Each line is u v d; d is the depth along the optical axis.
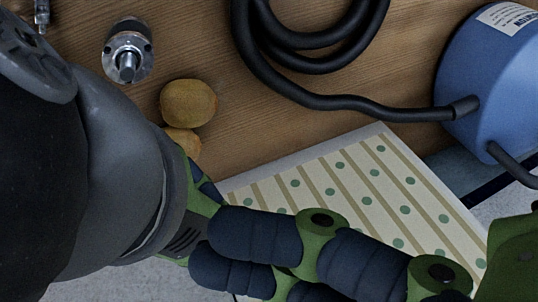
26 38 0.055
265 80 0.320
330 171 0.408
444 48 0.427
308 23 0.339
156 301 0.315
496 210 0.463
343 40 0.366
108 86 0.090
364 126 0.459
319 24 0.344
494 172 0.516
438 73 0.432
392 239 0.327
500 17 0.362
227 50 0.327
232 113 0.374
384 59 0.403
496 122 0.373
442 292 0.060
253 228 0.083
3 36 0.051
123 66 0.218
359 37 0.352
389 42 0.389
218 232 0.083
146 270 0.343
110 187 0.095
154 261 0.351
